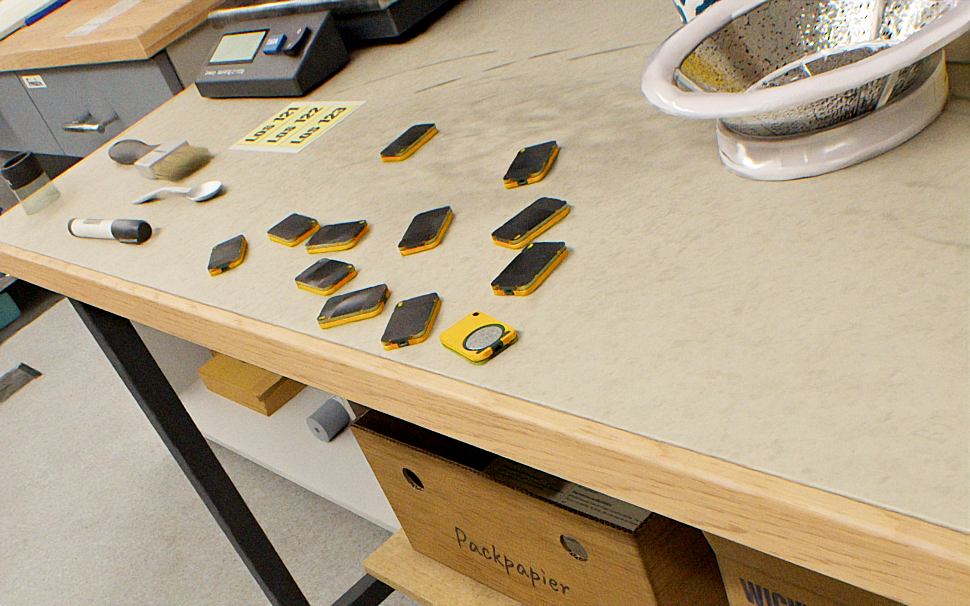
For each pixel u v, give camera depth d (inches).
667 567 44.04
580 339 20.90
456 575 59.66
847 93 20.07
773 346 18.25
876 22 22.92
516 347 21.66
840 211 20.34
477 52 36.23
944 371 16.12
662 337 19.80
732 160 22.87
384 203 30.05
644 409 18.48
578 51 32.31
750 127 21.69
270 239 31.62
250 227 33.16
